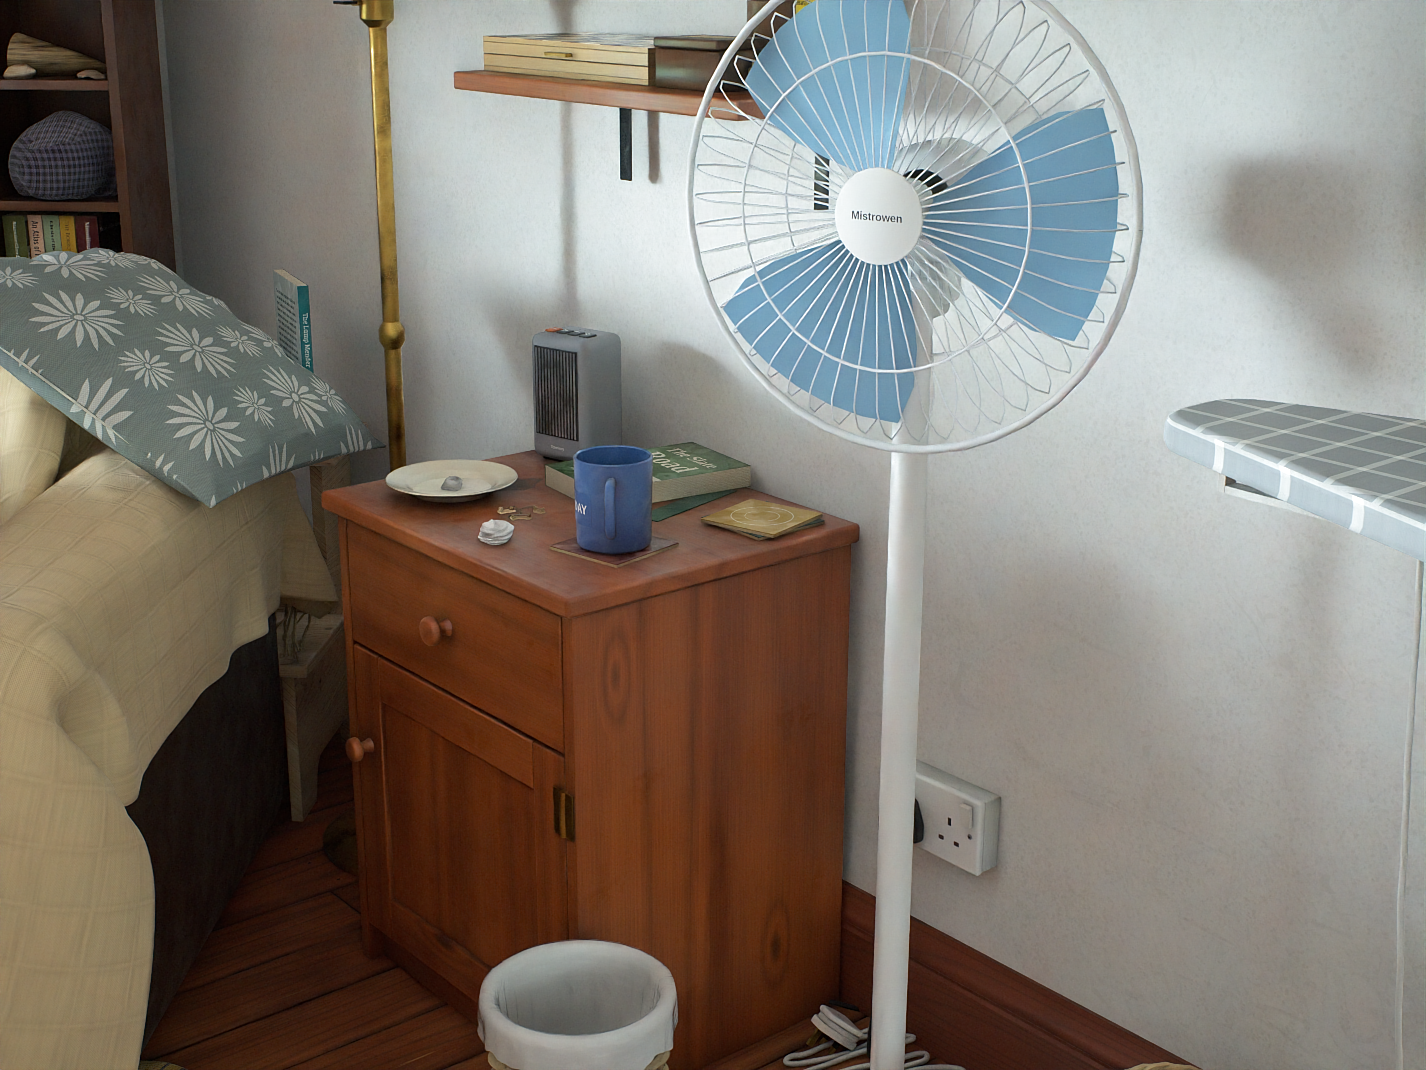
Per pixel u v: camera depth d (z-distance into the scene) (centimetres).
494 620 196.2
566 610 183.0
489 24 246.5
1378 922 168.0
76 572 186.0
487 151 252.4
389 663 216.0
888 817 178.5
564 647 187.0
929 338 165.1
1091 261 149.6
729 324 220.9
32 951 170.2
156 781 201.8
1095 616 186.5
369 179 277.4
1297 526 166.6
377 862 227.8
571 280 243.4
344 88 277.9
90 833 171.2
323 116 284.2
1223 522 172.6
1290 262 162.0
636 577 189.0
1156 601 180.3
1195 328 170.9
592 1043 174.6
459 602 201.0
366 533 214.0
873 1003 185.5
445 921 218.6
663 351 231.4
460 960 216.3
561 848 194.7
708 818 203.8
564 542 198.5
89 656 180.9
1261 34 160.0
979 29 183.5
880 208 155.3
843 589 209.0
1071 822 194.2
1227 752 177.2
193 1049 215.9
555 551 196.8
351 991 227.9
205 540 216.3
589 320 242.0
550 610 185.2
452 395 271.1
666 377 232.0
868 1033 211.5
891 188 154.5
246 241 311.5
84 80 282.0
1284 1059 178.9
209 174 317.2
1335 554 164.2
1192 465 174.0
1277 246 162.7
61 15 295.4
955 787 203.2
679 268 226.0
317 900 249.2
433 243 267.2
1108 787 189.4
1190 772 181.1
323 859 260.3
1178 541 176.9
